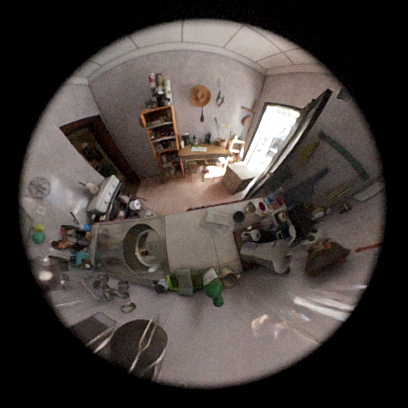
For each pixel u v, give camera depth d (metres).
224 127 1.116
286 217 0.318
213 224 0.453
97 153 1.295
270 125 2.003
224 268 0.315
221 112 0.824
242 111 0.767
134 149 1.046
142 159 1.335
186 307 0.130
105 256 0.253
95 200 0.393
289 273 0.121
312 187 0.366
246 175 1.238
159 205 1.437
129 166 1.283
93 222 0.406
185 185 1.712
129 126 0.617
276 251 0.157
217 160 1.473
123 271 0.247
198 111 0.787
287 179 0.685
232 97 0.541
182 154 1.074
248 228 0.430
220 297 0.117
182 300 0.169
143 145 1.069
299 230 0.264
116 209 0.672
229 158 1.795
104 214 0.482
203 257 0.367
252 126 0.994
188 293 0.206
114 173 1.945
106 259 0.243
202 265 0.344
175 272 0.313
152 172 1.772
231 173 1.351
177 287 0.256
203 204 1.487
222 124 1.050
